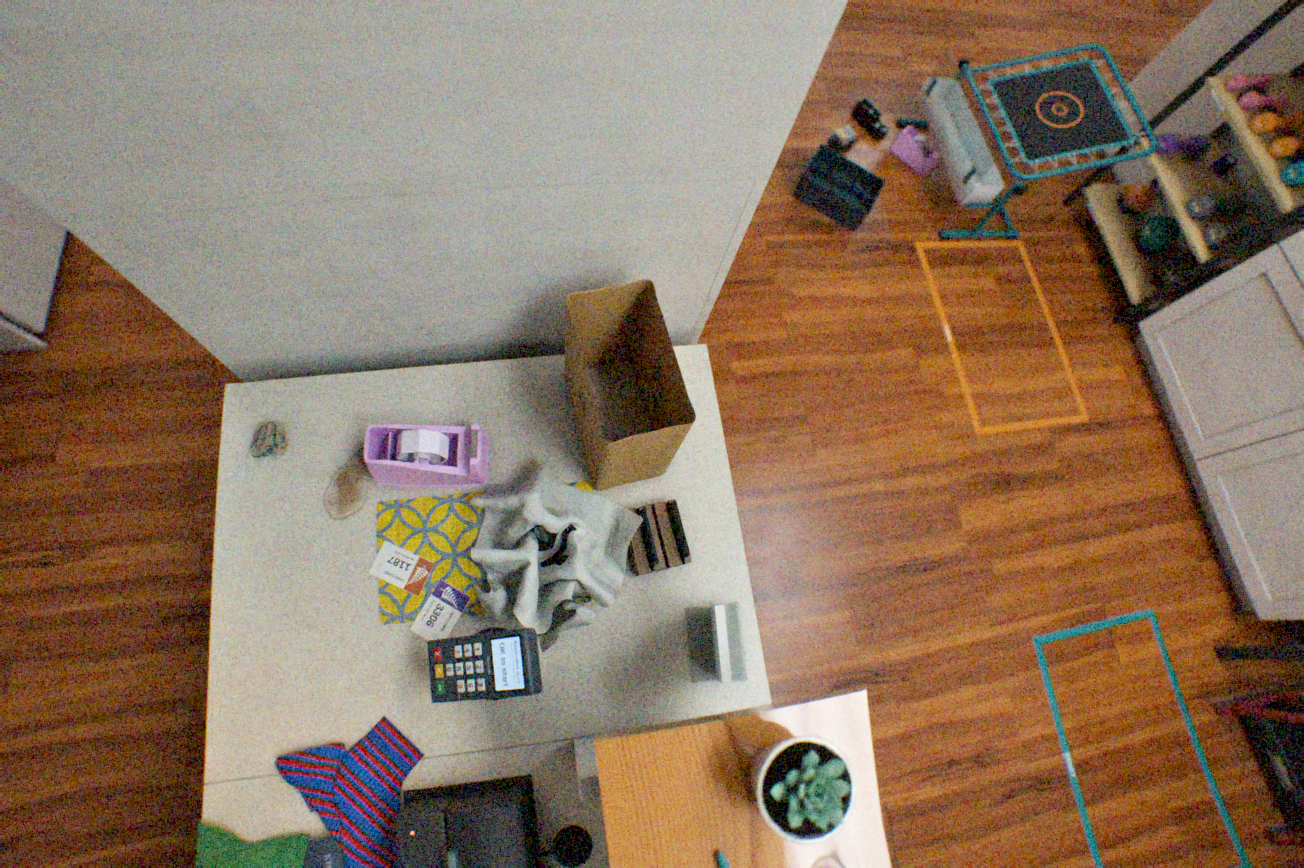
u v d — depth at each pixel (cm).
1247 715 175.1
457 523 97.2
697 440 107.5
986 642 176.7
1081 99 205.8
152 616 148.9
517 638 77.8
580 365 85.3
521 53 55.2
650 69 59.3
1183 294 220.2
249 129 57.2
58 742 136.8
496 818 75.1
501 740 87.5
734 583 100.0
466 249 82.3
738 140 70.5
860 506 186.2
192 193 63.4
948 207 232.4
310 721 84.5
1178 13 307.8
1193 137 202.8
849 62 253.5
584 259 89.0
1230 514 187.4
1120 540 194.2
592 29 54.0
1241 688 182.1
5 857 129.0
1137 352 222.3
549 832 84.0
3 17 44.1
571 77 58.8
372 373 103.7
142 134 55.2
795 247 215.2
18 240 160.1
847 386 199.4
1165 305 216.8
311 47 50.5
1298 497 169.2
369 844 78.7
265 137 58.5
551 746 88.1
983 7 283.1
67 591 147.9
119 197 61.9
